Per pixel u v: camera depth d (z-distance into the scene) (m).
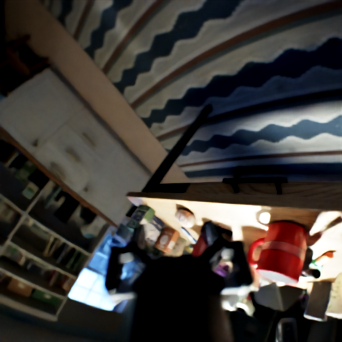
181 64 0.747
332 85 0.476
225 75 0.705
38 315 1.105
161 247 0.641
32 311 1.076
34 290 1.178
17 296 1.066
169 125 1.199
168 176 1.889
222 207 0.329
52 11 0.579
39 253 1.312
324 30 0.329
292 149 0.861
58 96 1.125
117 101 1.206
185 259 0.156
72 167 1.300
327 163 0.788
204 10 0.467
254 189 0.336
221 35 0.541
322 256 0.274
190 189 0.466
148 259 0.149
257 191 0.328
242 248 0.164
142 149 1.663
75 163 1.317
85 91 1.238
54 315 1.244
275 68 0.561
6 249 1.067
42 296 1.208
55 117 1.141
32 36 0.794
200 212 0.402
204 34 0.565
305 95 0.584
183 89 0.884
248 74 0.647
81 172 1.364
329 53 0.385
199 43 0.612
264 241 0.280
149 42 0.688
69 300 1.586
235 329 3.653
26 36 0.770
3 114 0.820
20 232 1.250
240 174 1.286
